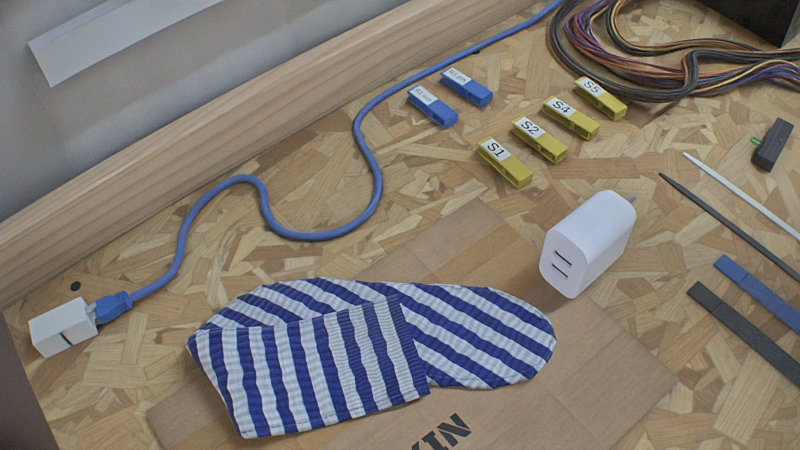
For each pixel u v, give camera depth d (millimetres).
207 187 434
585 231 343
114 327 367
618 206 355
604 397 331
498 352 344
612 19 523
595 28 539
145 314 372
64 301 379
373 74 480
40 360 353
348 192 428
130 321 369
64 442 321
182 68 398
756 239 396
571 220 348
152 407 332
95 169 379
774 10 508
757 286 372
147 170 393
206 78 416
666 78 478
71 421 329
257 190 431
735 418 323
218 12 391
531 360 341
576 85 491
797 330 352
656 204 416
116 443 322
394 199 423
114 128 389
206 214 419
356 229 409
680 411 328
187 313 373
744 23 540
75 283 386
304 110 456
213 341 330
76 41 320
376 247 400
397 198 424
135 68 374
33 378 345
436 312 360
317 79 446
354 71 465
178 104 413
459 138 457
